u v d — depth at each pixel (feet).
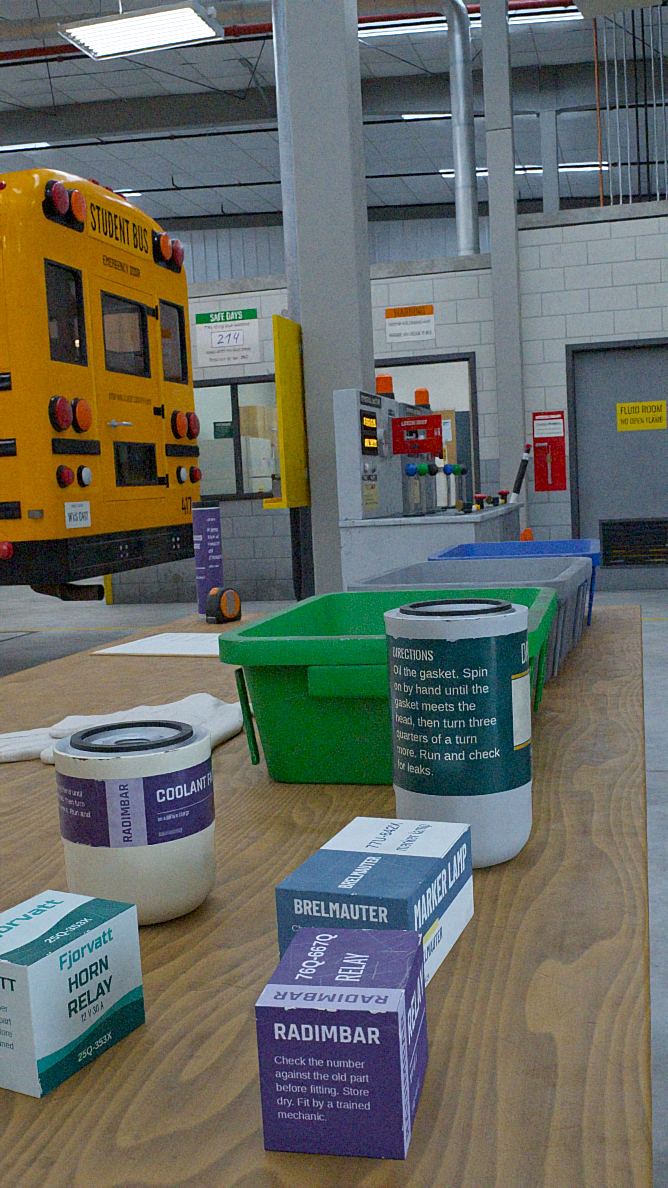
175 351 27.575
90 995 1.624
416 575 5.361
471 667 2.264
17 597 40.833
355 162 12.904
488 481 32.758
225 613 6.972
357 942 1.537
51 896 1.772
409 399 49.558
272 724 3.086
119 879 2.080
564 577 4.306
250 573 34.988
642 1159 1.322
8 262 19.928
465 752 2.282
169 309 27.493
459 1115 1.441
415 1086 1.450
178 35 30.943
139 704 4.421
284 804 2.924
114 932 1.675
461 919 2.029
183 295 26.823
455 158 35.376
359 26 46.207
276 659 2.974
